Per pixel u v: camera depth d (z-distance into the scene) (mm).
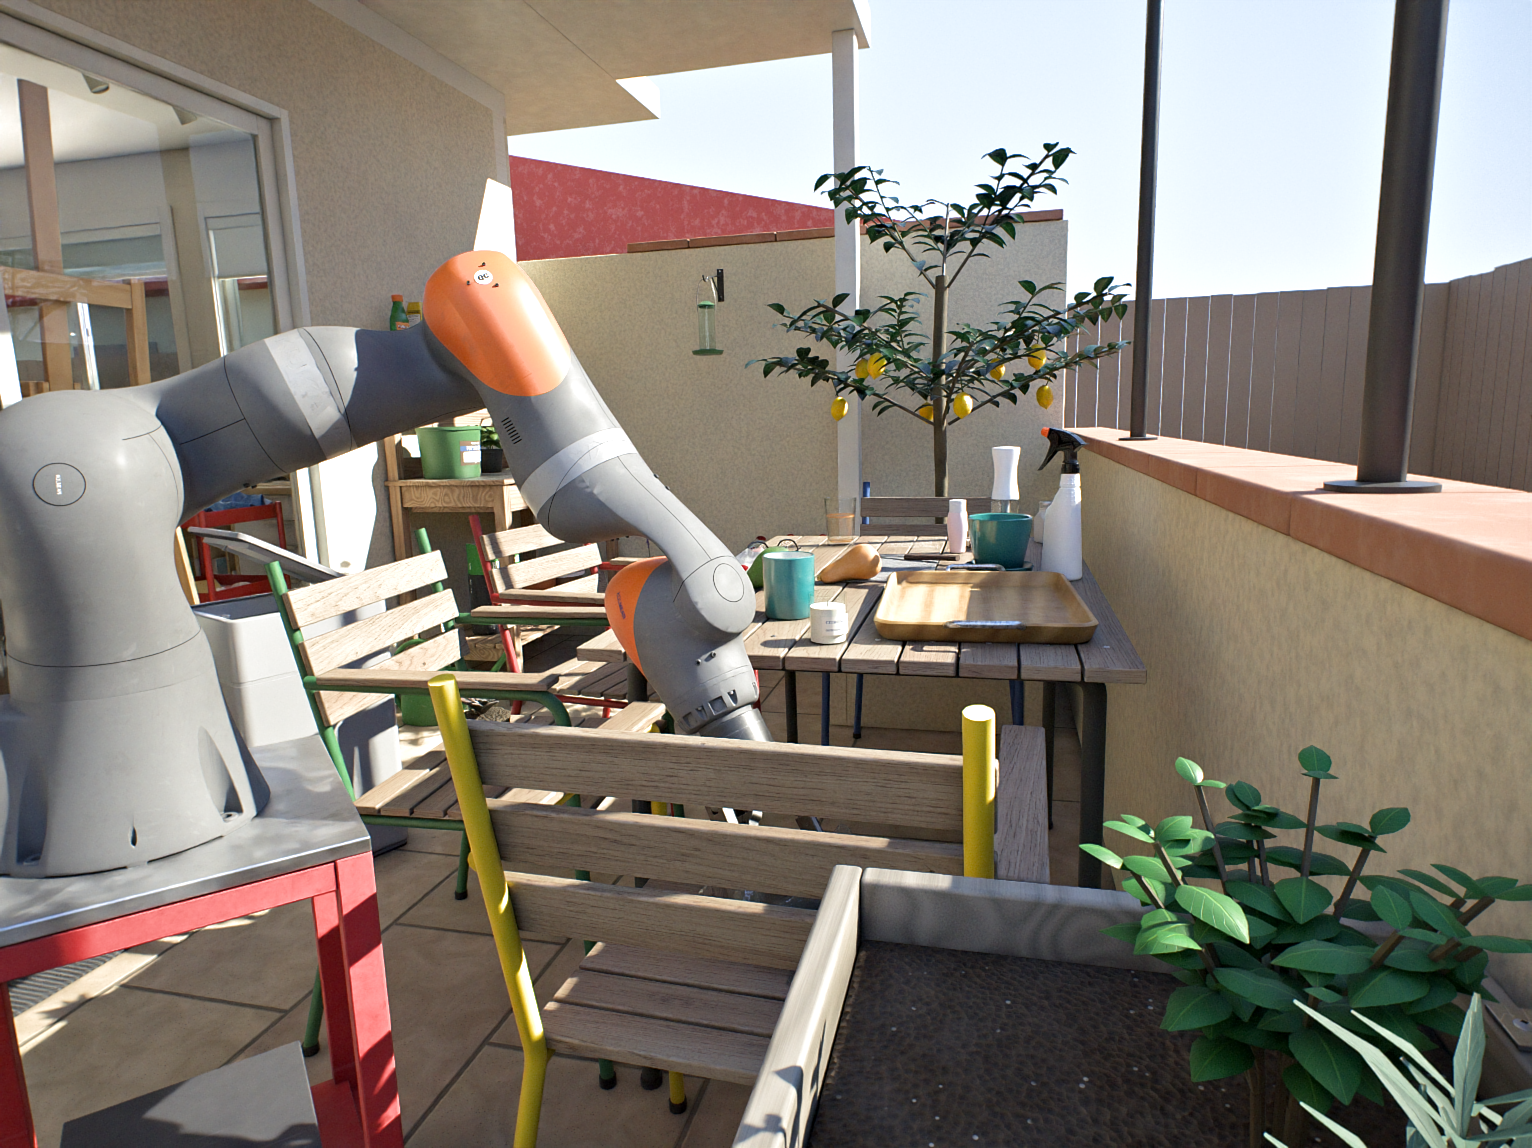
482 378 951
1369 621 661
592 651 1264
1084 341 6579
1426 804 570
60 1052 1560
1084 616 1270
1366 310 6118
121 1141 1031
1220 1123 420
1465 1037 149
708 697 948
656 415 4241
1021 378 3092
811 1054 429
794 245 3955
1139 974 532
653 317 4164
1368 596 664
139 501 840
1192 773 448
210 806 909
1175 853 419
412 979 1738
